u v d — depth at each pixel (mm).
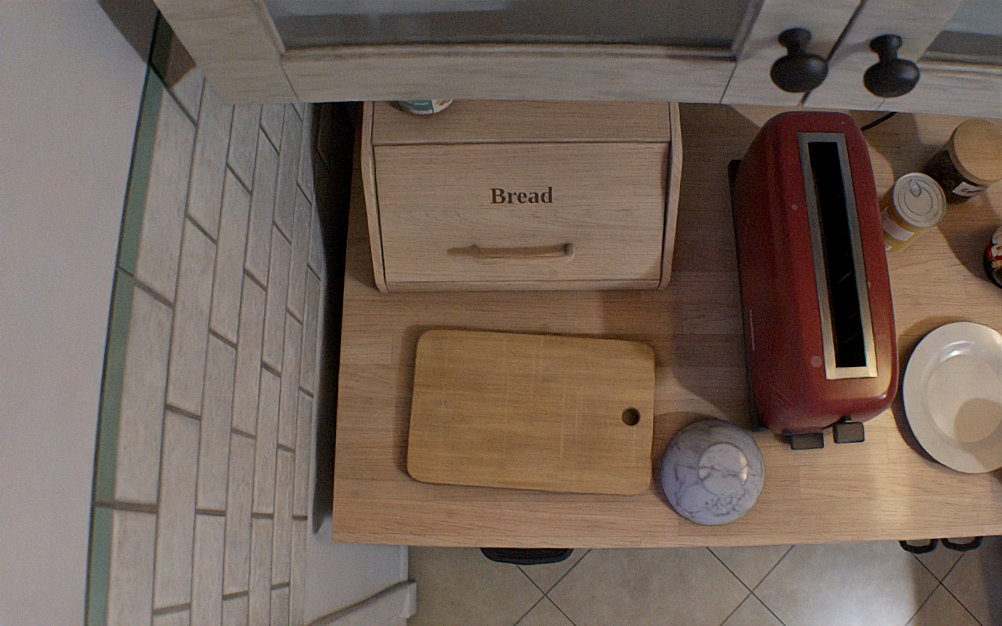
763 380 993
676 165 970
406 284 1072
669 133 969
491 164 986
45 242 449
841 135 954
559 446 1042
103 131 514
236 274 777
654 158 980
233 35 484
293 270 975
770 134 967
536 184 998
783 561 1879
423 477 1035
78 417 488
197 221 681
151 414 591
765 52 498
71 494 476
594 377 1061
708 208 1131
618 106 978
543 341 1073
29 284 433
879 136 1155
